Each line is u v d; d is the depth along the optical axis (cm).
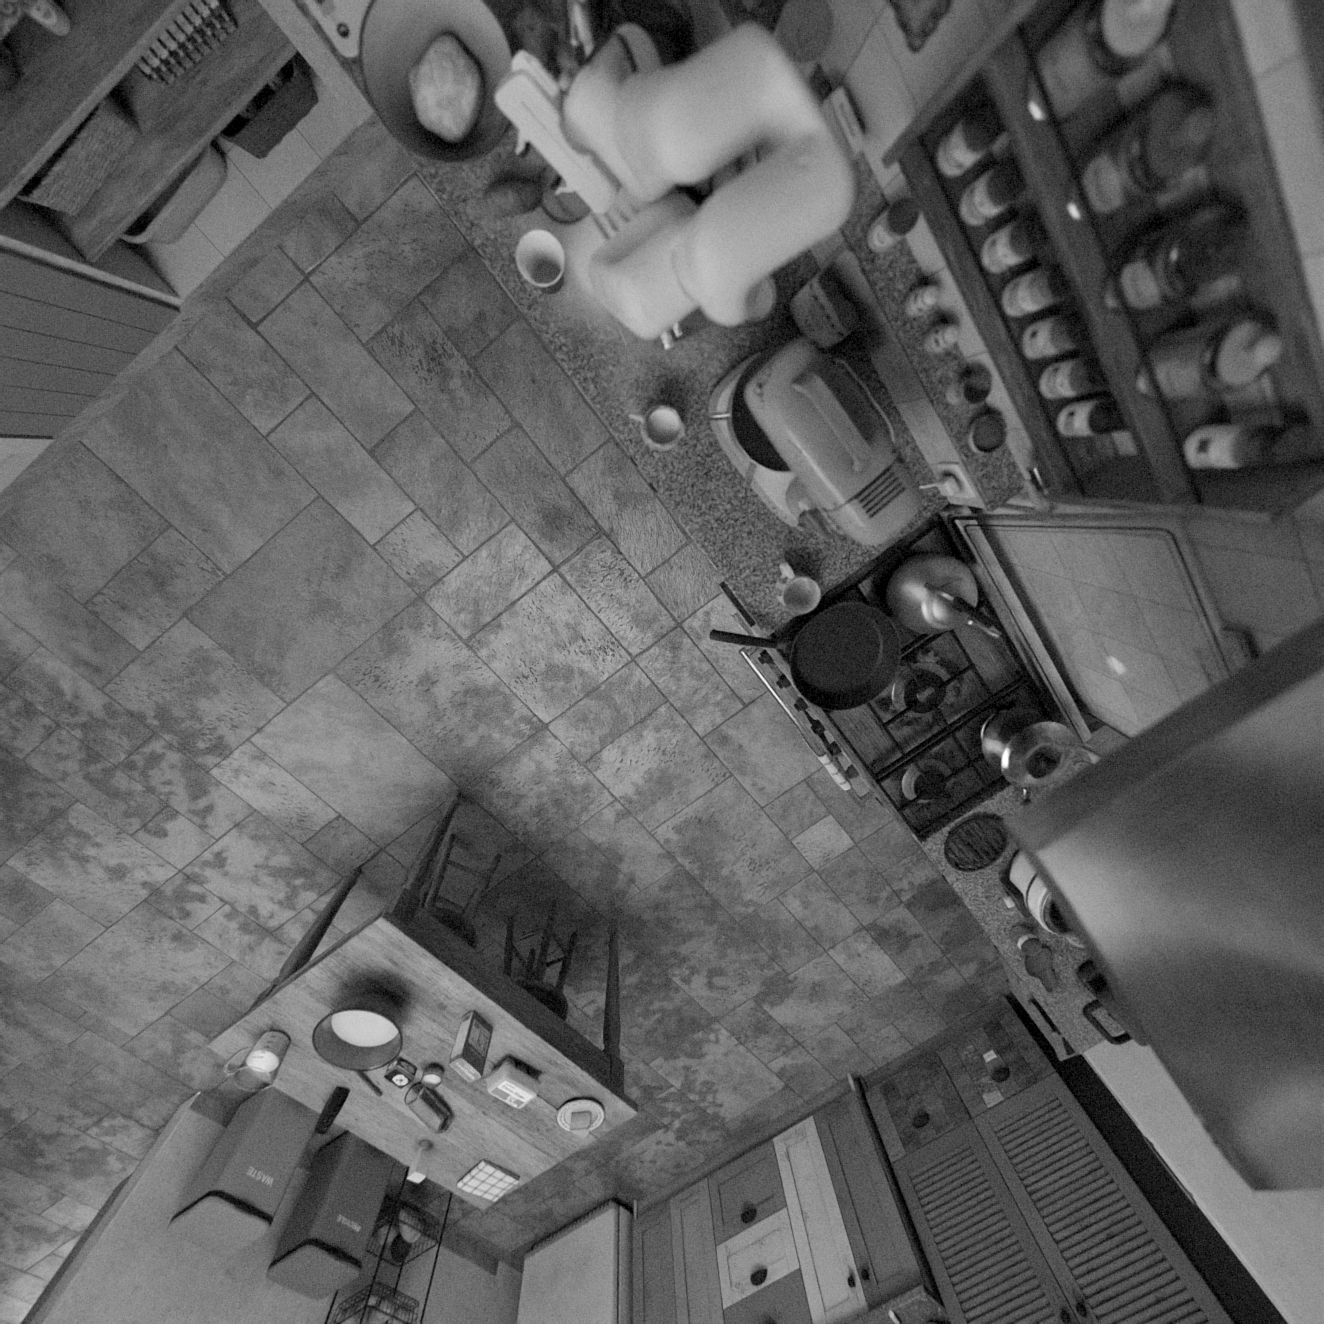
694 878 261.0
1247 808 48.8
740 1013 291.9
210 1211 232.9
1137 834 50.7
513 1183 200.0
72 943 242.3
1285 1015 53.5
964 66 52.9
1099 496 76.4
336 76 137.1
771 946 278.7
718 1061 302.2
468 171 95.6
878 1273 244.4
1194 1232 234.3
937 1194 257.7
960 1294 229.9
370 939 161.8
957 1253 240.1
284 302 174.0
